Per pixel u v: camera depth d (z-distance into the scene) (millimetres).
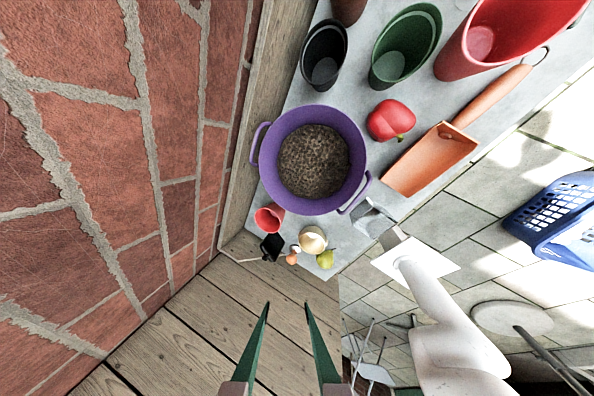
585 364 1037
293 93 357
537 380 1321
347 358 2394
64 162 124
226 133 280
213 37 175
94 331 245
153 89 151
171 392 300
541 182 812
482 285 1153
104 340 277
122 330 309
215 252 569
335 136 315
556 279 967
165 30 136
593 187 701
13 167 104
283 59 273
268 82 269
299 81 342
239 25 195
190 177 257
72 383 261
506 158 822
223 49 193
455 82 257
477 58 234
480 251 1060
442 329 346
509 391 234
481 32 223
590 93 648
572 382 844
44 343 184
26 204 118
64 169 126
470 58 188
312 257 571
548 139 742
